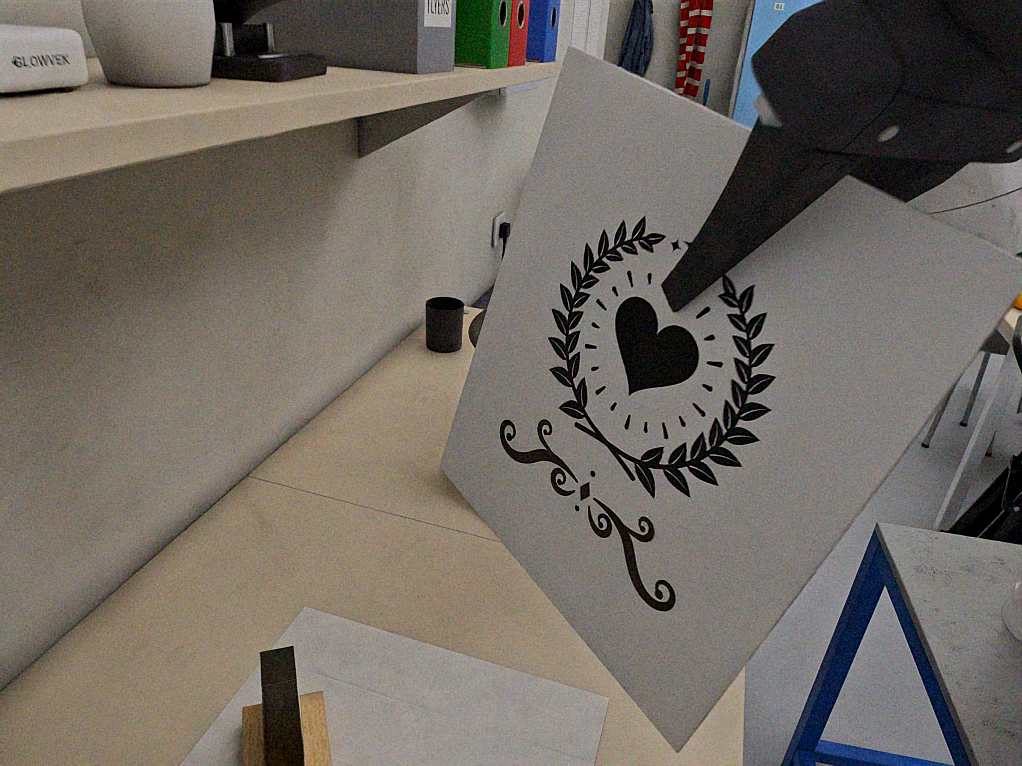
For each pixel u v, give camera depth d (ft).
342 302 4.070
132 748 2.174
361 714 2.339
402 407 4.168
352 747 2.231
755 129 0.854
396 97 2.059
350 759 2.194
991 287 0.824
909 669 5.765
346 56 2.411
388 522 3.230
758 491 1.102
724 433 1.134
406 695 2.417
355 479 3.505
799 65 0.709
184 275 2.787
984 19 0.680
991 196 1.658
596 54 9.374
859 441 0.970
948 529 6.697
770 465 1.080
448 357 4.811
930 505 7.876
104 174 2.327
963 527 6.579
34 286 2.161
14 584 2.300
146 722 2.257
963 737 2.682
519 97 6.514
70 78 1.417
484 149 5.878
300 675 2.458
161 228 2.619
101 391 2.499
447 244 5.497
